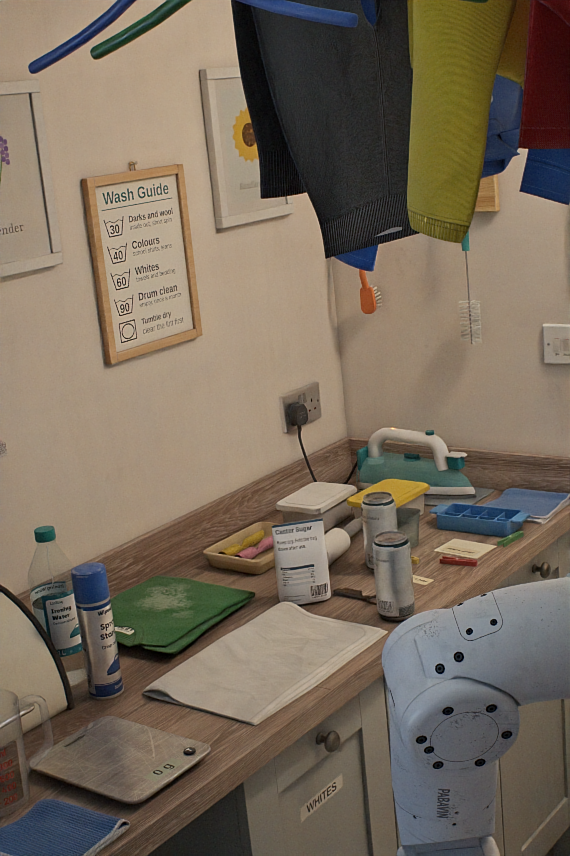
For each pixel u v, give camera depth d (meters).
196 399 2.576
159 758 1.741
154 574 2.483
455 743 0.968
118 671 1.985
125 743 1.792
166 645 2.107
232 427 2.678
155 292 2.442
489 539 2.503
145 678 2.038
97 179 2.281
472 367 2.776
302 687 1.941
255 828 1.833
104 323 2.331
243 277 2.671
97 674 1.967
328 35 1.005
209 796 1.708
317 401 2.908
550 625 0.949
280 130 1.000
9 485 2.187
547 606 0.959
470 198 0.886
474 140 0.875
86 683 2.041
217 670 2.018
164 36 2.420
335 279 2.936
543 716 2.658
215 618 2.206
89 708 1.952
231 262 2.635
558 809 2.744
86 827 1.601
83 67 2.255
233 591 2.304
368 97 1.057
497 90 1.460
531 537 2.489
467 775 1.024
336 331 2.968
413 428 2.914
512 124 1.513
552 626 0.949
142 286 2.411
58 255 2.214
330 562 2.422
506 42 0.975
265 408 2.766
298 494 2.696
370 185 1.069
